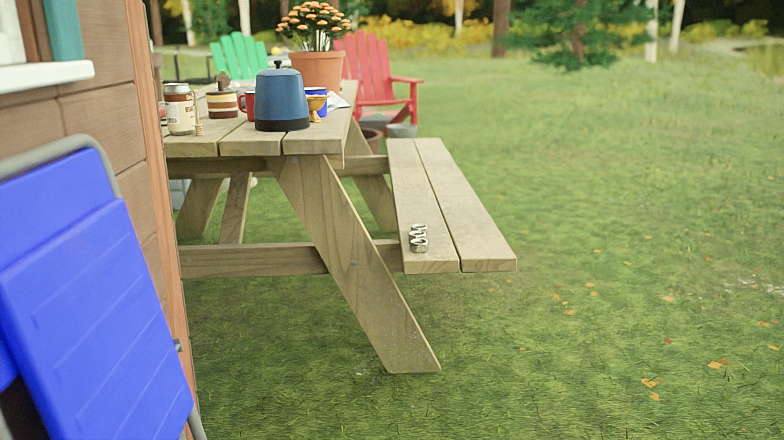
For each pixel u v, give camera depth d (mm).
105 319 802
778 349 1886
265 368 1863
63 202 814
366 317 1765
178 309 1359
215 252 1728
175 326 1336
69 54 869
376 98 5618
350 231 1684
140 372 871
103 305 807
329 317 2190
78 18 899
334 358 1913
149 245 1197
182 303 1388
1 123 732
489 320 2143
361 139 2968
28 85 740
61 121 873
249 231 3165
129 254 910
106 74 1025
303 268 1753
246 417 1627
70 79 845
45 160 791
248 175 1951
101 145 998
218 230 3192
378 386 1757
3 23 804
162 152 1285
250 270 1749
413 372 1825
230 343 2019
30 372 649
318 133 1473
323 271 1758
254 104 1524
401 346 1798
